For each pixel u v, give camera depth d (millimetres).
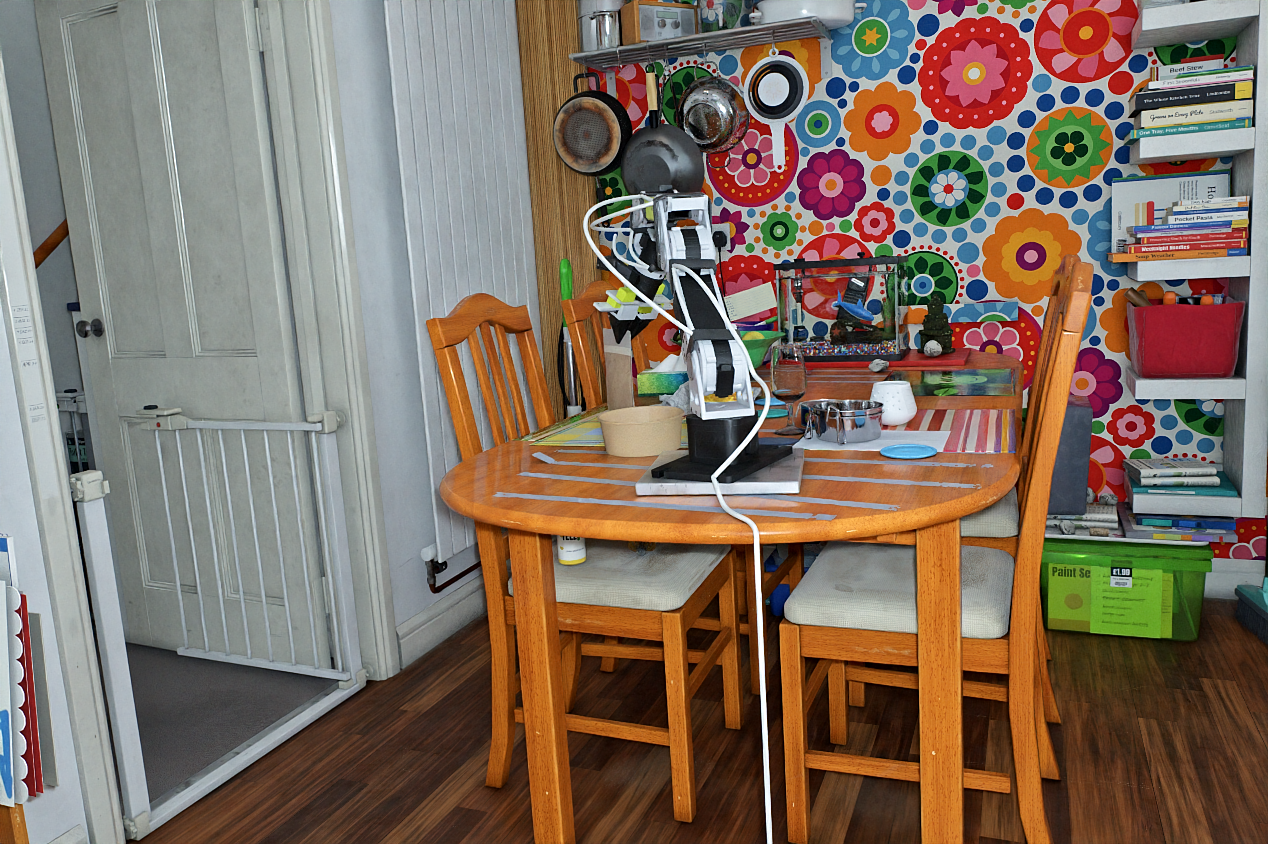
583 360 2395
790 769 1722
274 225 2412
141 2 2462
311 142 2356
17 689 1221
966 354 2573
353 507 2497
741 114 2904
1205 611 2676
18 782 1228
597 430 1850
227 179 2449
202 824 1934
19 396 1641
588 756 2104
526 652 1683
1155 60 2615
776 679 2422
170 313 2607
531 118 3285
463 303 1965
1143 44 2564
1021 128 2766
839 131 2957
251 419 2539
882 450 1489
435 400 2659
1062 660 2427
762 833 1786
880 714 2208
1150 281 2708
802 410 1753
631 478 1434
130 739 1876
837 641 1658
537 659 1677
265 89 2524
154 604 2846
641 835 1804
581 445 1709
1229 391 2439
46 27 2634
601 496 1336
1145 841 1692
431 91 2640
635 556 1954
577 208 3275
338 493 2441
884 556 1855
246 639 2602
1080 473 2577
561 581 1861
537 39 3228
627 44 2930
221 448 2520
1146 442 2781
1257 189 2344
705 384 1364
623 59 3093
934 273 2922
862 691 2235
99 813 1771
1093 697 2225
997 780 1604
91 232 2695
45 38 2643
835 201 2996
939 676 1415
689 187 2917
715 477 1274
